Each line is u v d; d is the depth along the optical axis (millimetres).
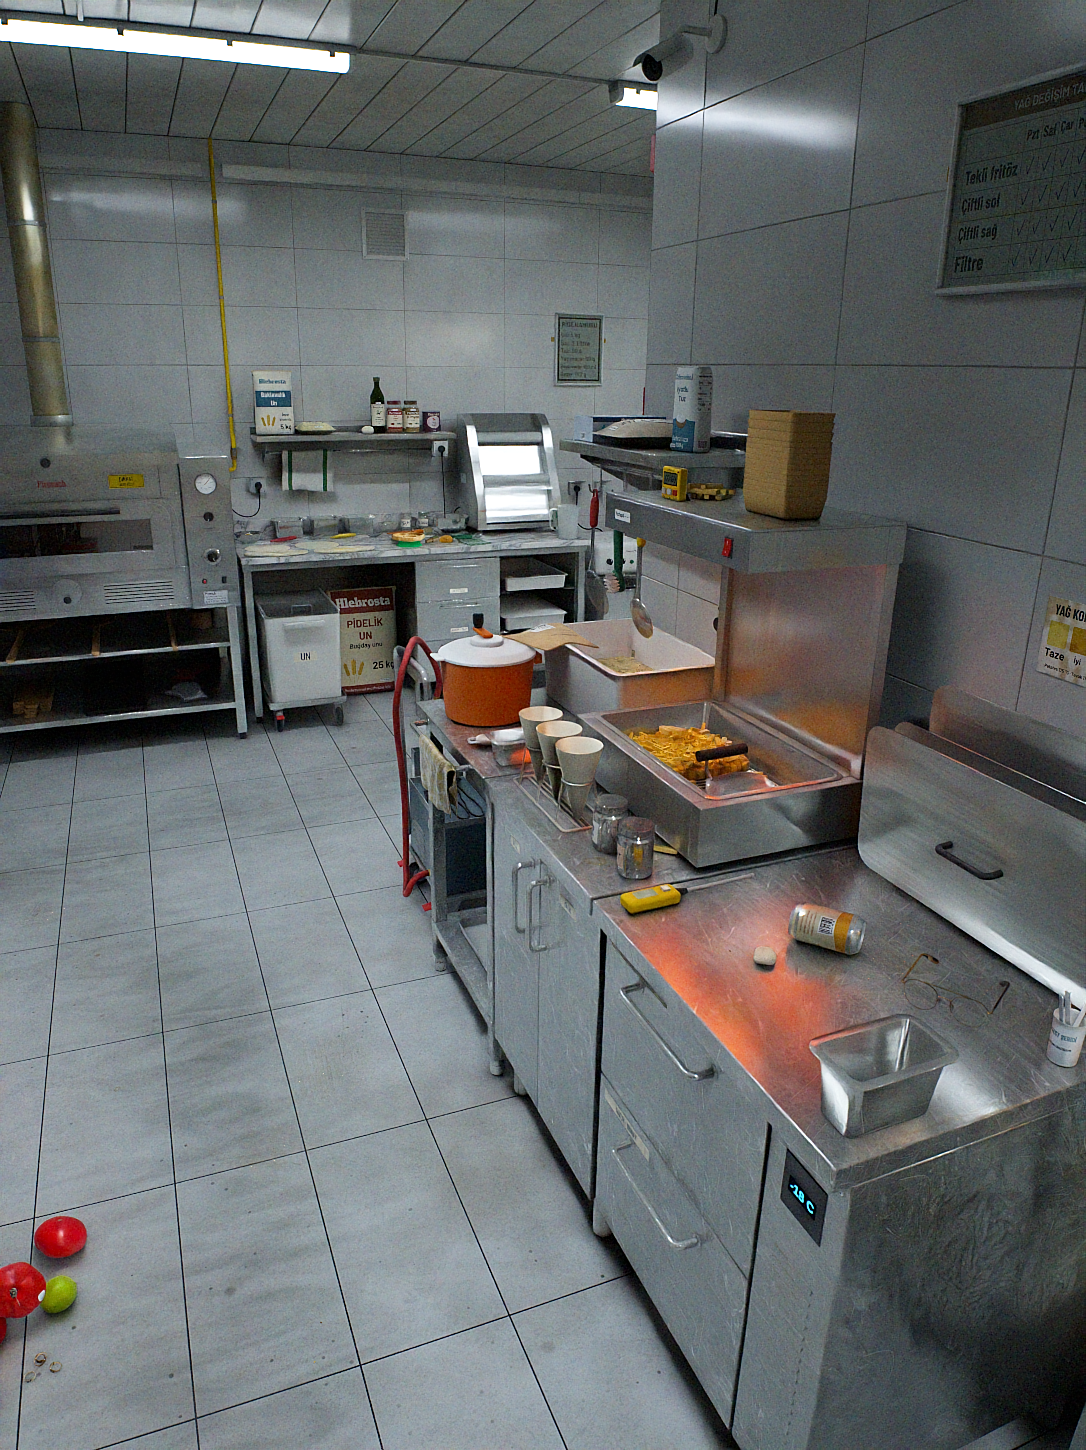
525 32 3322
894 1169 1216
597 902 1765
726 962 1589
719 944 1639
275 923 3338
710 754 2020
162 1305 1949
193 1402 1760
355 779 4522
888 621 1858
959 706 1751
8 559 4265
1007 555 1697
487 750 2464
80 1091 2536
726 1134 1471
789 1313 1365
